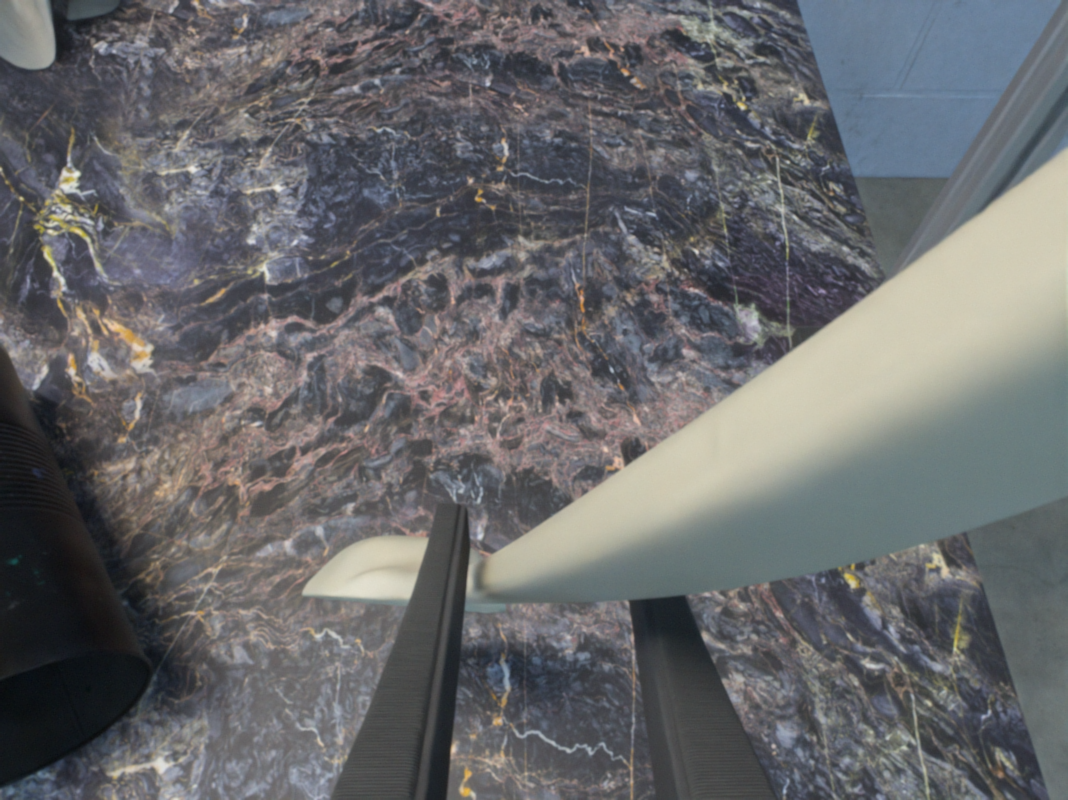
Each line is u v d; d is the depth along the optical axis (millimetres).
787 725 347
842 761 340
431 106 555
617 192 513
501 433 421
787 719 348
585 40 594
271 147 533
